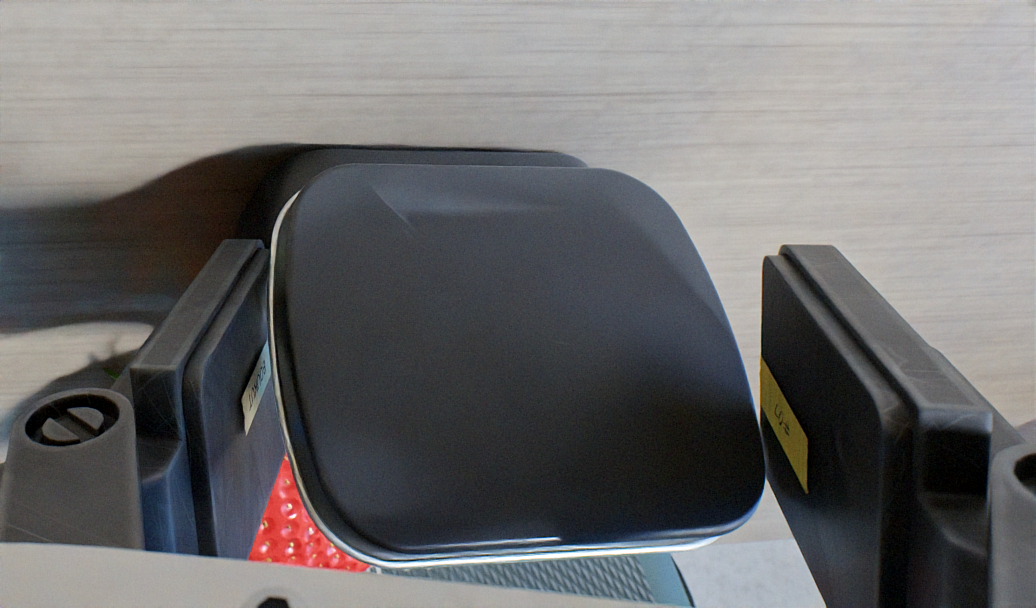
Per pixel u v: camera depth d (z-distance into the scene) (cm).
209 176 14.4
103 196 14.5
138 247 15.7
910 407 7.8
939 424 7.6
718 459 11.4
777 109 14.6
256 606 5.1
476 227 12.6
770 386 11.1
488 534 10.5
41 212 14.7
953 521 7.4
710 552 42.7
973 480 7.7
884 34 13.5
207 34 12.2
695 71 13.7
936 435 7.7
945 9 13.2
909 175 16.3
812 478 9.8
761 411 11.7
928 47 13.8
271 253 12.6
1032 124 15.6
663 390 11.8
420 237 12.4
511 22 12.6
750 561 42.5
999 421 8.7
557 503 10.8
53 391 19.2
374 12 12.2
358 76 13.1
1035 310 21.0
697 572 42.2
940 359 8.3
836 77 14.1
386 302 11.8
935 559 7.5
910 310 20.3
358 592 5.6
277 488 15.3
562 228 12.8
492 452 11.0
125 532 7.4
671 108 14.3
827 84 14.2
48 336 17.5
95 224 15.1
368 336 11.5
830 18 13.1
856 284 9.9
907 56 13.9
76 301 16.7
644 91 13.9
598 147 14.9
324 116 13.6
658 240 13.0
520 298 12.1
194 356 10.0
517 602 5.4
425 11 12.3
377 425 10.9
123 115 13.2
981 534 7.3
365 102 13.5
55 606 5.7
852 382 8.6
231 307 11.1
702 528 10.9
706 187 16.0
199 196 14.8
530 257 12.5
